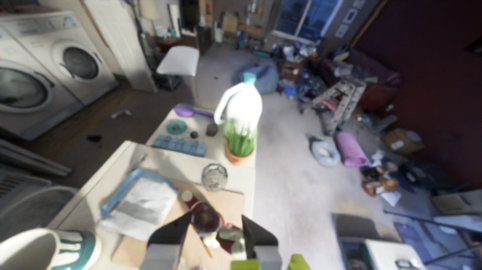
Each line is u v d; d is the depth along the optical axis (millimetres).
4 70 1102
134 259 210
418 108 2029
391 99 2449
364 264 1002
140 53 1471
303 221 1143
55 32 1130
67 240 155
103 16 1200
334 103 2828
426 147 1855
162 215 245
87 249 176
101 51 1675
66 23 1182
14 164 888
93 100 1568
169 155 348
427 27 2096
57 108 1257
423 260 1091
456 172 1548
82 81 1383
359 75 2719
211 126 543
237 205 295
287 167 1489
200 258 226
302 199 1274
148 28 1814
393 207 1400
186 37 2466
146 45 1586
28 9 1014
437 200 1510
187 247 233
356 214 1271
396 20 2618
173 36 1961
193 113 577
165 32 1987
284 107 2311
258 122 1908
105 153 1203
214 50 3599
